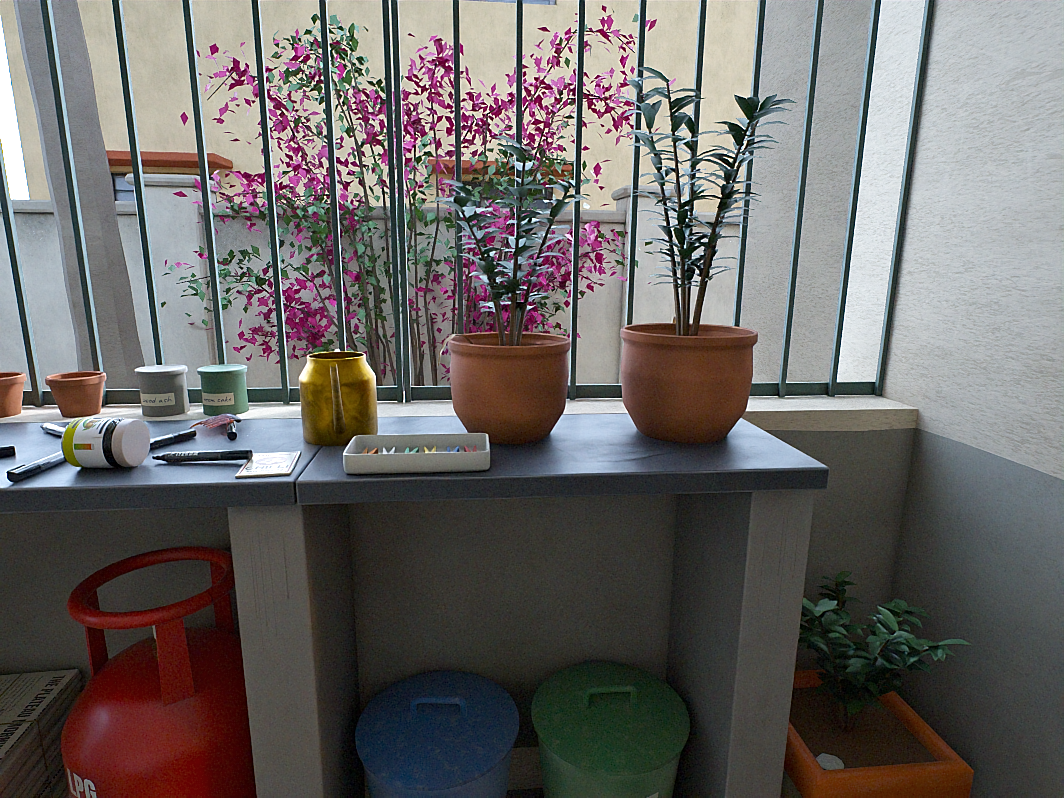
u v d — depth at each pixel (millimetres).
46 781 1087
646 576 1300
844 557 1340
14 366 3861
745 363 986
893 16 1341
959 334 1173
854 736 1181
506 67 6810
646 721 1119
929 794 1079
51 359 3875
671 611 1312
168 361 3883
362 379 986
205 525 1180
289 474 845
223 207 3757
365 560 1228
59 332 3846
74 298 3159
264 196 3227
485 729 1097
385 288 3991
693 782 1195
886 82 1366
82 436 834
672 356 964
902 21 1313
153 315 1197
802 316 1719
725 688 1039
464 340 1086
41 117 3008
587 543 1270
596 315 4171
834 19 1553
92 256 3140
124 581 1187
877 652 1095
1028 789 1040
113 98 6484
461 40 6706
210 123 6627
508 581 1270
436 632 1278
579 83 1186
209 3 6389
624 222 4056
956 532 1186
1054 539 987
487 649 1299
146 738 932
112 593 1190
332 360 967
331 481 829
